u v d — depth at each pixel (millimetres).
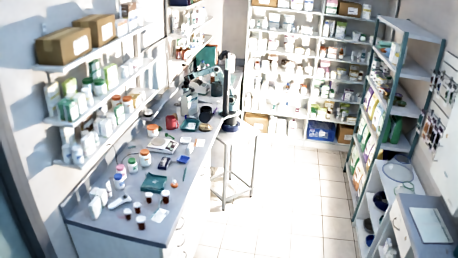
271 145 4208
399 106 2502
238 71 3968
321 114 3969
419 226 1674
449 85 1842
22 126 1323
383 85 2758
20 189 1325
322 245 2731
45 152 1509
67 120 1432
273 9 3736
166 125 2632
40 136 1458
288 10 3435
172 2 2866
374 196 2580
